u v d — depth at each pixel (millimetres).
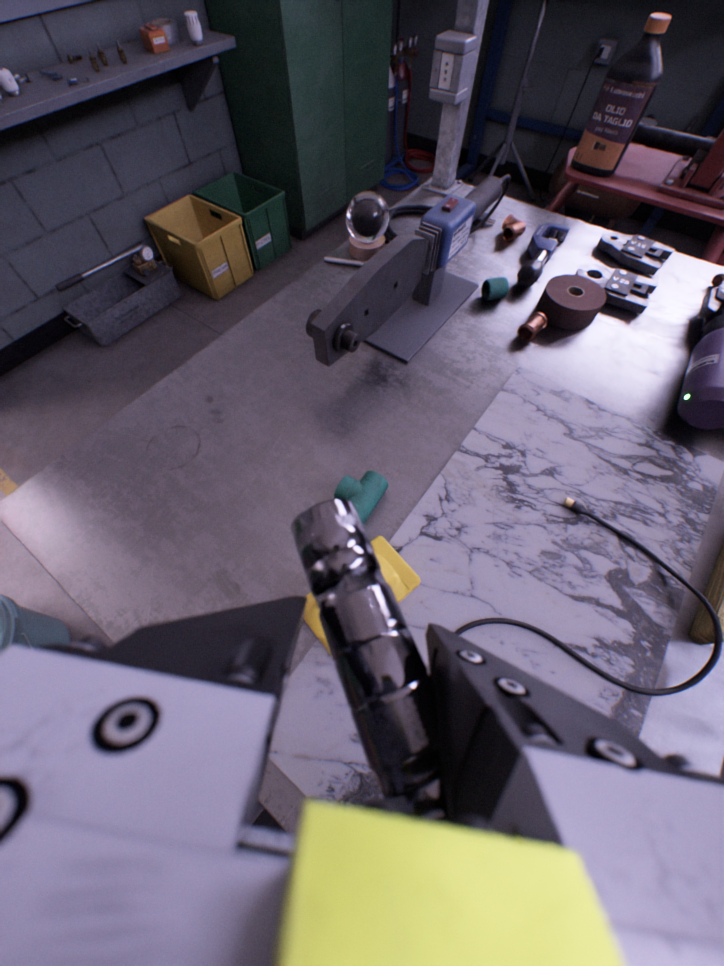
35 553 451
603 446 515
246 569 439
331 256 745
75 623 1222
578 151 885
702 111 1927
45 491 492
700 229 2230
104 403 1677
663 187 844
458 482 490
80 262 1784
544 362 598
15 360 1777
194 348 1843
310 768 345
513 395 561
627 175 897
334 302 465
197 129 1888
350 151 2162
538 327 609
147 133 1731
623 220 2376
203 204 1962
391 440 527
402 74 2408
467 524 461
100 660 63
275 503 481
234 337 633
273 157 1990
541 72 2177
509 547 446
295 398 566
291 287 698
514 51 2184
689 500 474
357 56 1874
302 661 388
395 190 2588
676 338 622
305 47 1643
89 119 1549
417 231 550
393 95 2414
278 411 554
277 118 1820
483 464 503
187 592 427
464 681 89
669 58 1874
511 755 64
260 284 2088
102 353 1832
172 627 81
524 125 2362
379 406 557
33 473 1502
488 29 2185
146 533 462
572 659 387
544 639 397
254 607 105
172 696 57
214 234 1798
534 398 558
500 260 734
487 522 462
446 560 439
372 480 457
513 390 566
